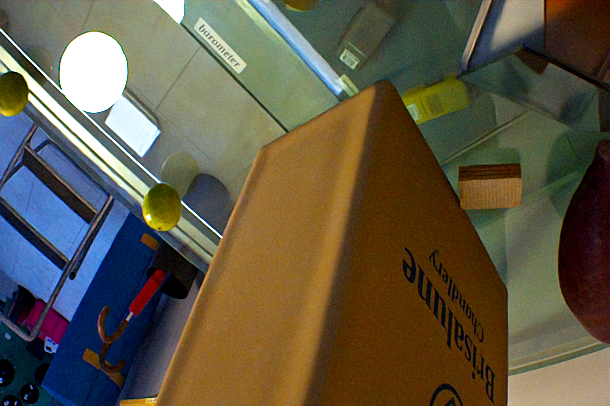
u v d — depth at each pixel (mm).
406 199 259
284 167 308
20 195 2739
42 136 2159
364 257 204
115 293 1817
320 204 245
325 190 251
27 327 4315
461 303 290
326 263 207
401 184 259
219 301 255
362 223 212
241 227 297
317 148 291
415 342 225
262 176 326
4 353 4278
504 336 356
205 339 240
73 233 2823
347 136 273
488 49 251
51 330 4225
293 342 189
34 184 2554
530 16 228
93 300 1778
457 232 317
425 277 253
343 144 270
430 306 250
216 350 225
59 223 2799
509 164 302
